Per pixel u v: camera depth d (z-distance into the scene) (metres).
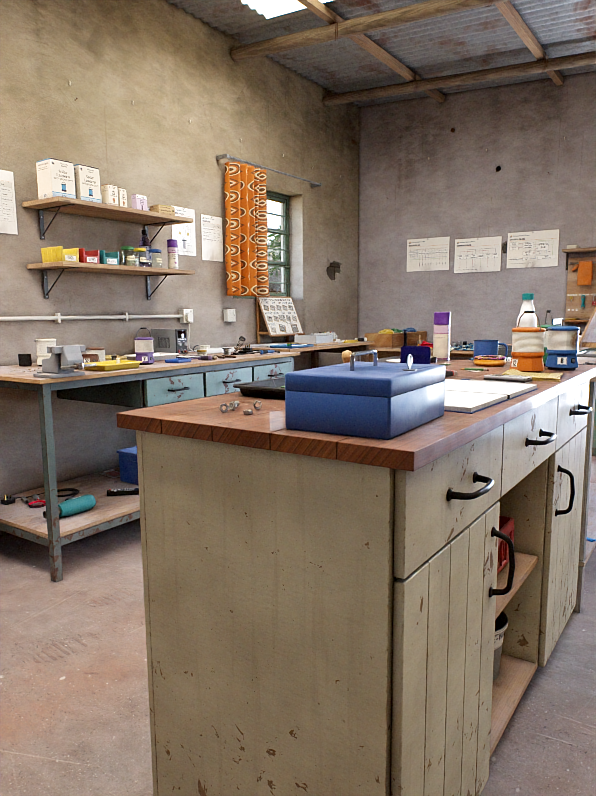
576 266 4.777
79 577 2.604
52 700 1.779
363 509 0.896
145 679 1.877
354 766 0.963
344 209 5.610
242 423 1.031
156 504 1.149
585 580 2.537
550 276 4.944
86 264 3.047
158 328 3.868
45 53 3.110
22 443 3.166
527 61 4.450
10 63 2.965
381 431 0.891
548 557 1.726
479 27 3.899
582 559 2.233
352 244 5.775
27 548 2.931
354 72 4.803
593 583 2.509
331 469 0.919
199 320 4.165
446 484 0.999
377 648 0.912
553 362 1.884
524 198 4.983
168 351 3.696
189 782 1.195
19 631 2.166
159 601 1.179
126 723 1.677
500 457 1.243
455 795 1.165
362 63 4.600
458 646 1.113
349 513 0.910
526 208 4.984
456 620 1.092
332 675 0.966
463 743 1.182
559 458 1.727
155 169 3.753
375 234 5.758
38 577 2.607
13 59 2.976
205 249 4.155
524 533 1.743
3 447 3.084
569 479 1.874
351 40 4.210
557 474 1.721
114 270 3.291
